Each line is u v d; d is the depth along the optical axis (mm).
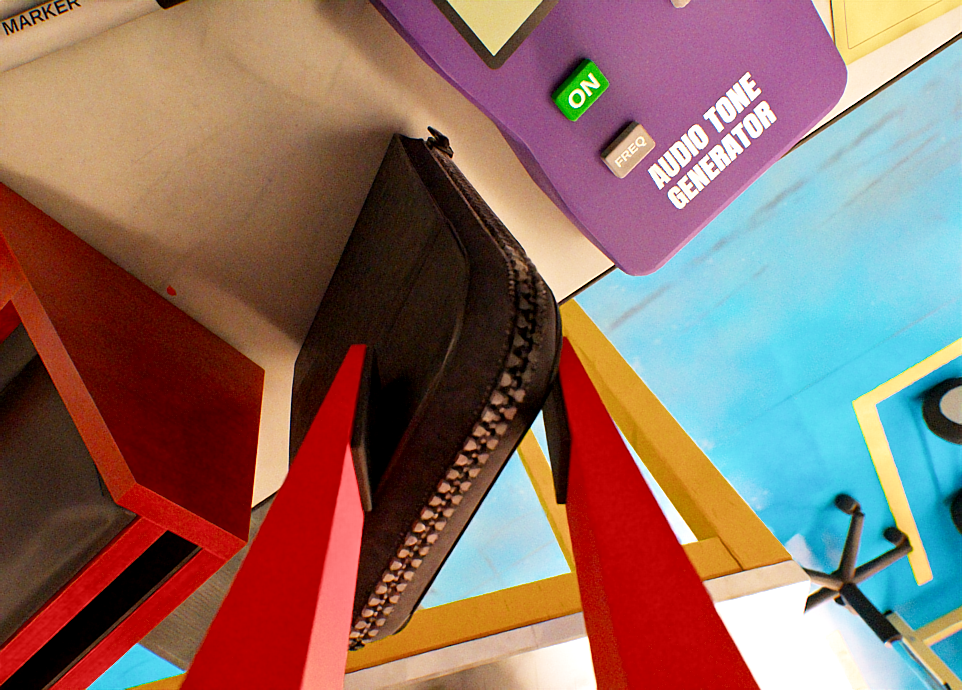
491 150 265
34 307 207
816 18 220
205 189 252
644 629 92
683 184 236
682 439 498
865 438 1738
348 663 377
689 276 1389
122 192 247
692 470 470
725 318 1461
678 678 87
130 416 202
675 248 251
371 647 383
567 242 292
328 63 239
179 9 223
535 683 384
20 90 225
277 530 110
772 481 1753
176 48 228
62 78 226
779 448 1697
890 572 2056
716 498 445
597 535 105
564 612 387
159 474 194
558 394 136
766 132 235
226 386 257
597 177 231
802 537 1892
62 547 195
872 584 2070
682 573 99
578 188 231
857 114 1284
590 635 114
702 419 1597
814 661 2225
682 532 1785
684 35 213
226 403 248
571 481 128
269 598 99
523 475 1574
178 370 239
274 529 110
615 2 204
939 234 1461
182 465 205
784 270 1429
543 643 370
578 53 209
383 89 246
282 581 102
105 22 210
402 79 246
